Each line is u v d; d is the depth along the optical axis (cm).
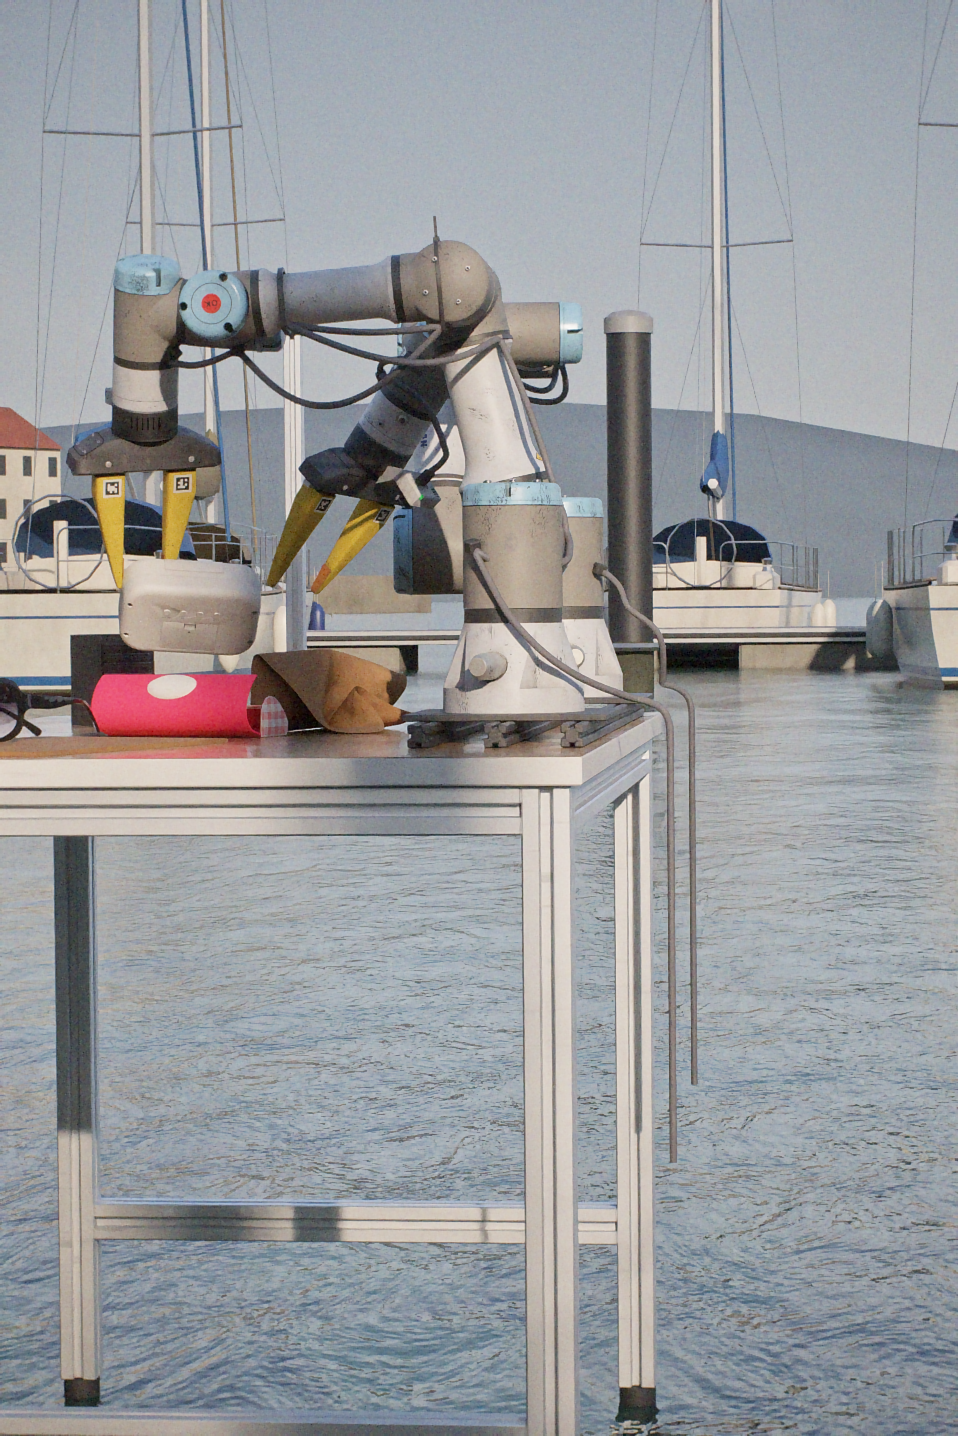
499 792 295.2
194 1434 299.8
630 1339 401.8
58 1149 408.0
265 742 328.4
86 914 406.7
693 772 377.6
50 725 379.3
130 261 340.2
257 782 296.3
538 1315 296.4
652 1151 400.9
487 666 318.5
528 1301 296.4
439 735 319.5
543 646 323.2
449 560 372.6
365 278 327.9
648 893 399.8
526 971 295.5
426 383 354.8
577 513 372.8
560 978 295.2
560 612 326.1
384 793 296.3
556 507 324.9
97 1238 407.8
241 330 329.2
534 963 295.4
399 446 357.5
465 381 336.1
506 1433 297.0
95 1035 409.7
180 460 347.3
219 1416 300.8
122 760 297.5
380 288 327.4
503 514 322.7
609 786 340.8
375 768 295.3
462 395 336.5
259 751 308.9
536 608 324.1
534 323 362.1
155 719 340.5
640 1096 400.7
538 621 323.6
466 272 325.9
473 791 295.5
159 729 341.3
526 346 362.4
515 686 321.3
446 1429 297.5
